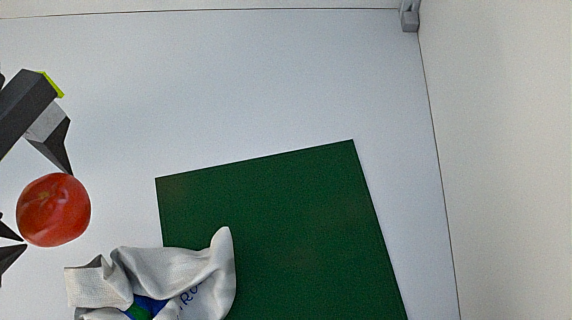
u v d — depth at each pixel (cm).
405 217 79.6
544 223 48.4
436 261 76.5
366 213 79.6
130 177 82.7
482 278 64.6
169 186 81.6
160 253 74.9
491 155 61.9
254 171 82.8
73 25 96.8
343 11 97.8
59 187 49.6
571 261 43.3
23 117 40.2
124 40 95.0
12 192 81.5
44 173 83.0
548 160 47.7
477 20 65.2
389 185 82.0
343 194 81.0
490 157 62.2
